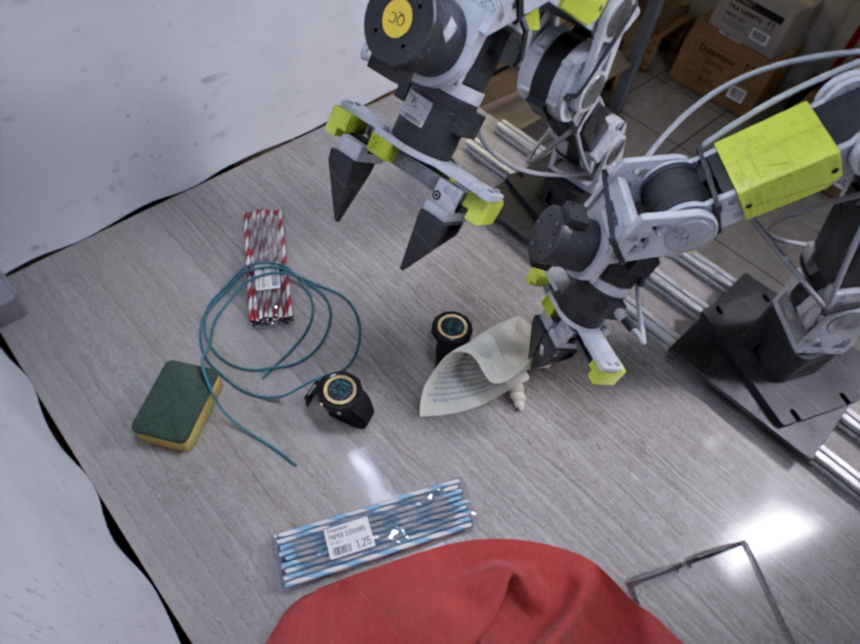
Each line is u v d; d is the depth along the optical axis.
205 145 0.865
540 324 0.657
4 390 0.567
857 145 0.436
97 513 0.589
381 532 0.599
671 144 2.195
